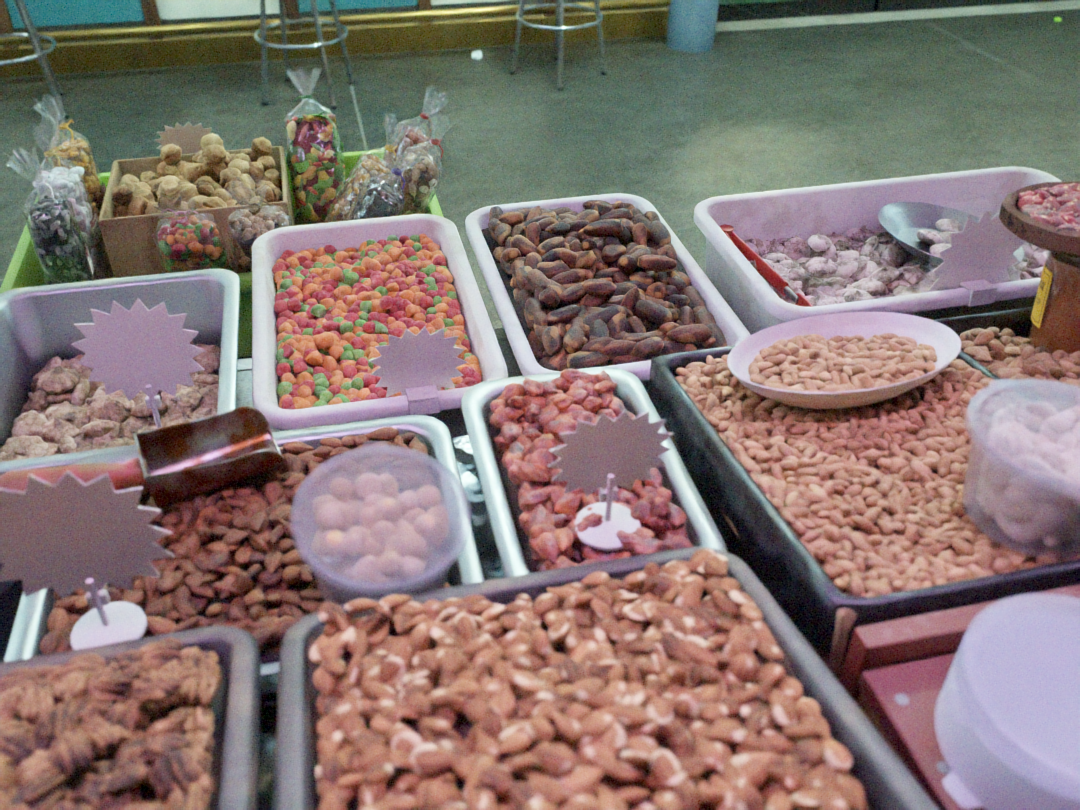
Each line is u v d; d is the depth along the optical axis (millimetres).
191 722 522
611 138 3758
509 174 3483
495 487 746
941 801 489
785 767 469
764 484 695
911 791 451
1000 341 909
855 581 609
